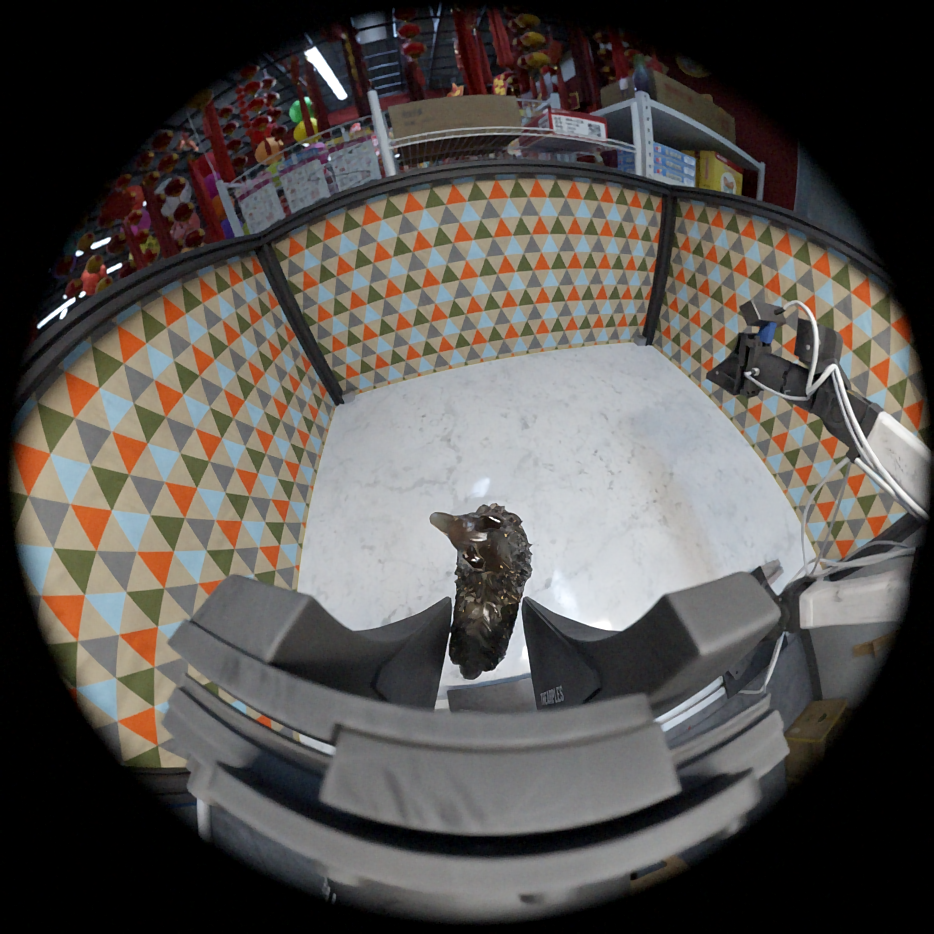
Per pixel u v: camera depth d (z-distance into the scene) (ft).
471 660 0.331
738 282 1.221
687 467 1.708
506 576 0.325
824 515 0.818
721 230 1.075
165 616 0.522
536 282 2.285
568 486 1.811
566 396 2.410
